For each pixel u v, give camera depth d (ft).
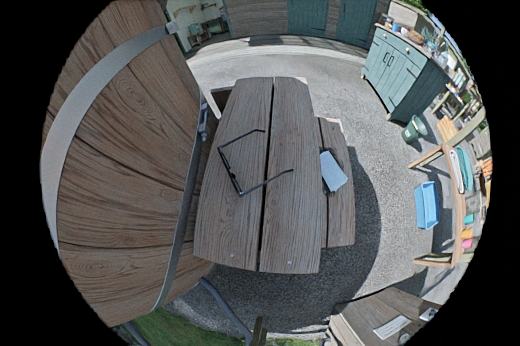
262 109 1.295
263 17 6.064
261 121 1.229
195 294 1.739
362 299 1.253
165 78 0.620
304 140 1.104
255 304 1.660
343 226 1.479
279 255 0.773
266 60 4.900
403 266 1.380
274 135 1.150
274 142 1.122
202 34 8.895
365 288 1.460
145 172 0.530
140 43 0.285
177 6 3.903
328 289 1.654
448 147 0.968
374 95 3.580
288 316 1.464
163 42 0.504
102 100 0.205
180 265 0.800
